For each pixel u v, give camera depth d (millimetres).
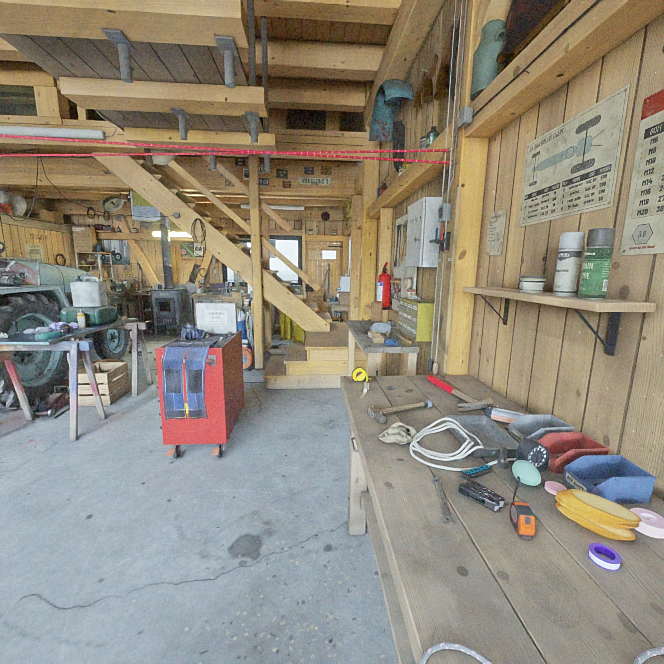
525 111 1439
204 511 2042
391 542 736
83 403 3531
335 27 3303
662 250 889
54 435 2927
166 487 2259
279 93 4230
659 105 897
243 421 3241
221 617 1426
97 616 1423
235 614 1439
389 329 2919
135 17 1416
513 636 550
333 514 2032
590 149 1116
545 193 1326
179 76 2025
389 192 3326
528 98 1330
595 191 1097
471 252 1845
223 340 2750
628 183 986
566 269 1080
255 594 1528
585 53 1051
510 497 888
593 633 556
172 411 2390
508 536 757
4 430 3003
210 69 1949
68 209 7211
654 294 913
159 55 1826
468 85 1687
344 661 1272
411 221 2565
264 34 2894
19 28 1491
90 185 5260
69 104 4636
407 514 821
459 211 1799
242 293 7548
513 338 1541
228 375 2632
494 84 1446
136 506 2077
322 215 7587
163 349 2400
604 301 935
